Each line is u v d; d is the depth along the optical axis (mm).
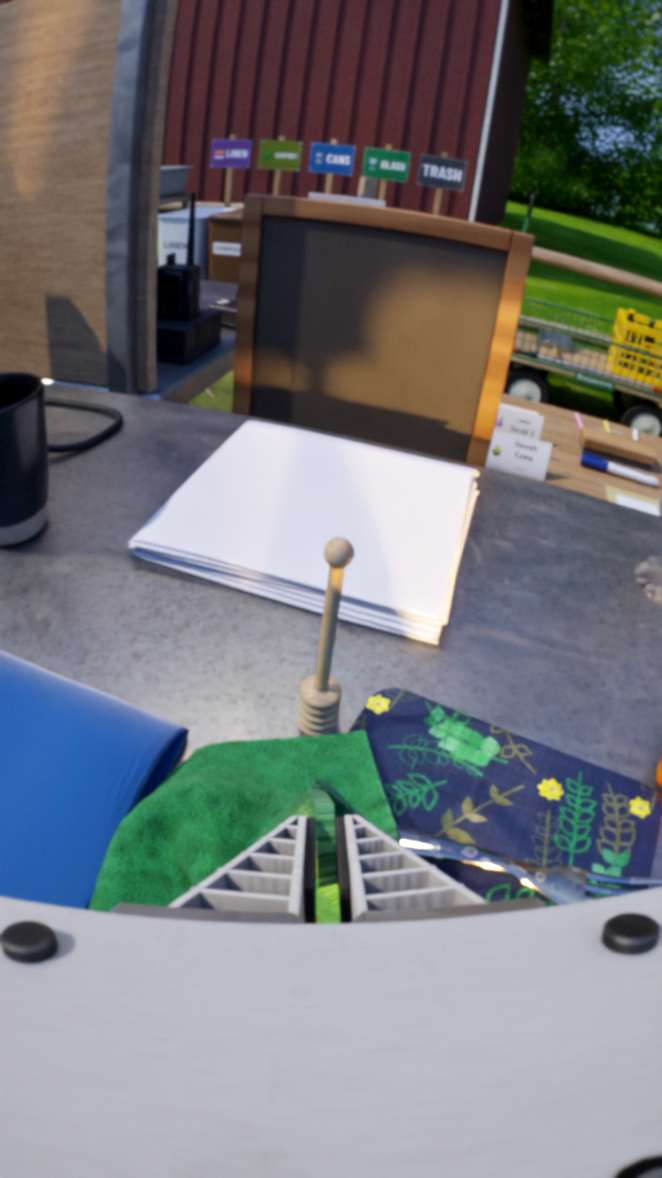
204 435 555
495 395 660
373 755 308
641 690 363
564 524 505
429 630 376
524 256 566
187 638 357
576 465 971
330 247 615
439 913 77
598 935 55
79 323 680
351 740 308
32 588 372
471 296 610
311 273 637
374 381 693
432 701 340
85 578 387
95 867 235
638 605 431
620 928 53
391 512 453
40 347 712
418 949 56
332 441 531
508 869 250
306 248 621
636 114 21643
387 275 619
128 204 561
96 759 261
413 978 51
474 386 666
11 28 456
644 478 946
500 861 252
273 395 733
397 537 430
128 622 361
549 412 1139
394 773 301
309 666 352
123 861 227
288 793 276
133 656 341
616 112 22138
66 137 541
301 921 77
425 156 2887
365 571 396
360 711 331
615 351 2984
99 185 572
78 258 630
